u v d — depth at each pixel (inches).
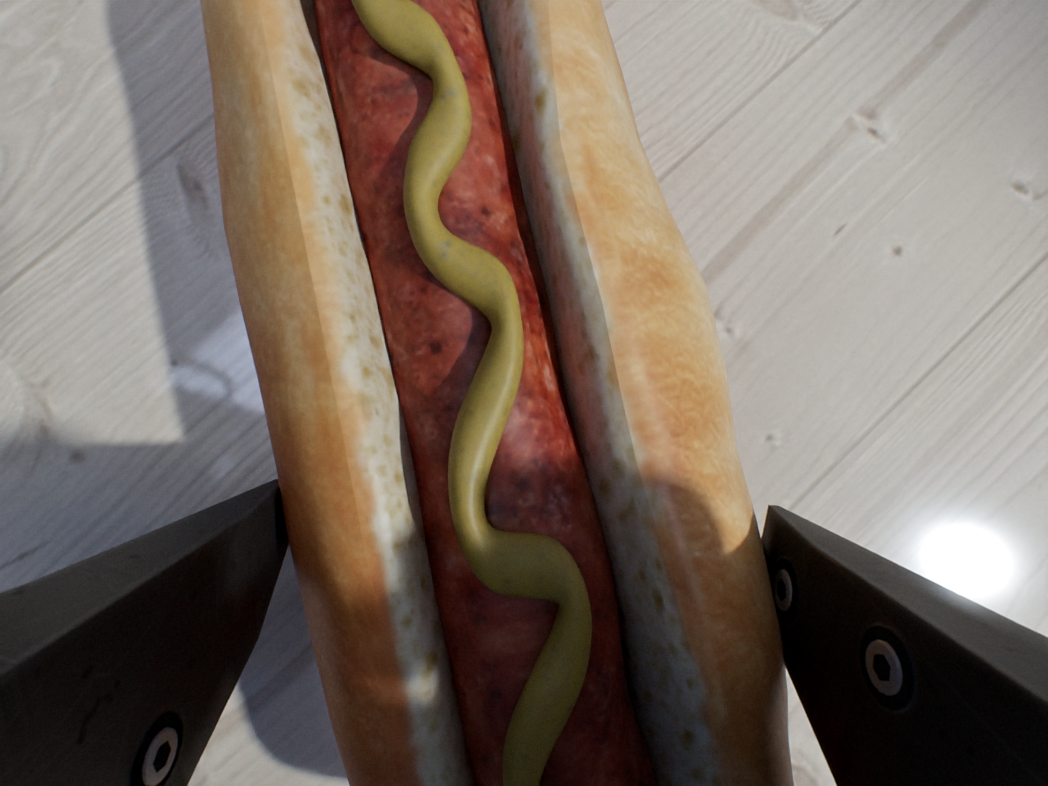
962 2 5.57
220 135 3.86
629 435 3.36
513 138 3.76
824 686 3.37
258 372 3.78
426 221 3.23
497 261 3.26
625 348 3.36
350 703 3.44
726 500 3.50
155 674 2.80
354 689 3.40
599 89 3.48
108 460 4.87
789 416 5.30
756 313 5.31
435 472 3.43
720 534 3.38
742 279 5.31
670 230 3.73
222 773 4.84
